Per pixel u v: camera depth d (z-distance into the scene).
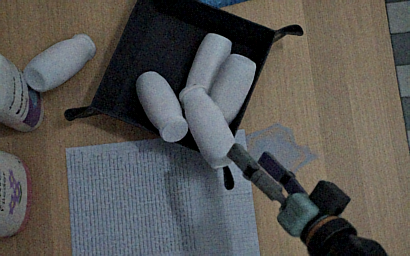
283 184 0.563
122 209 0.702
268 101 0.727
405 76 1.662
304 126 0.722
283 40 0.741
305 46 0.739
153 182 0.708
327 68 0.735
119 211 0.702
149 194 0.705
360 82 0.732
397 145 0.718
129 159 0.713
